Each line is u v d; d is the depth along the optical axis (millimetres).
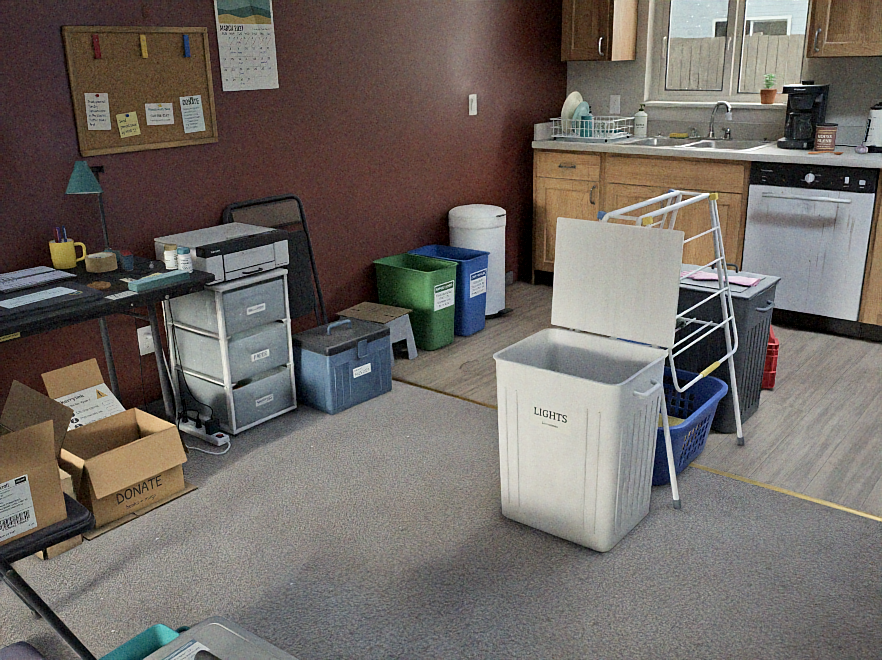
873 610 2225
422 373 3945
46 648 2147
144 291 2643
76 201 3063
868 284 4140
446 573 2422
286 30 3667
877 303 4118
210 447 3239
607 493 2435
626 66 5254
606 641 2129
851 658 2052
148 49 3164
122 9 3068
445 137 4657
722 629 2164
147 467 2747
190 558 2521
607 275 2648
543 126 5125
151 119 3224
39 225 2972
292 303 3836
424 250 4624
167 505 2824
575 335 2752
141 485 2775
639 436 2500
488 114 4930
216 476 3013
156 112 3236
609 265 2636
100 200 2991
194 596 2342
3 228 2877
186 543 2599
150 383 3449
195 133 3390
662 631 2161
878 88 4416
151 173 3280
